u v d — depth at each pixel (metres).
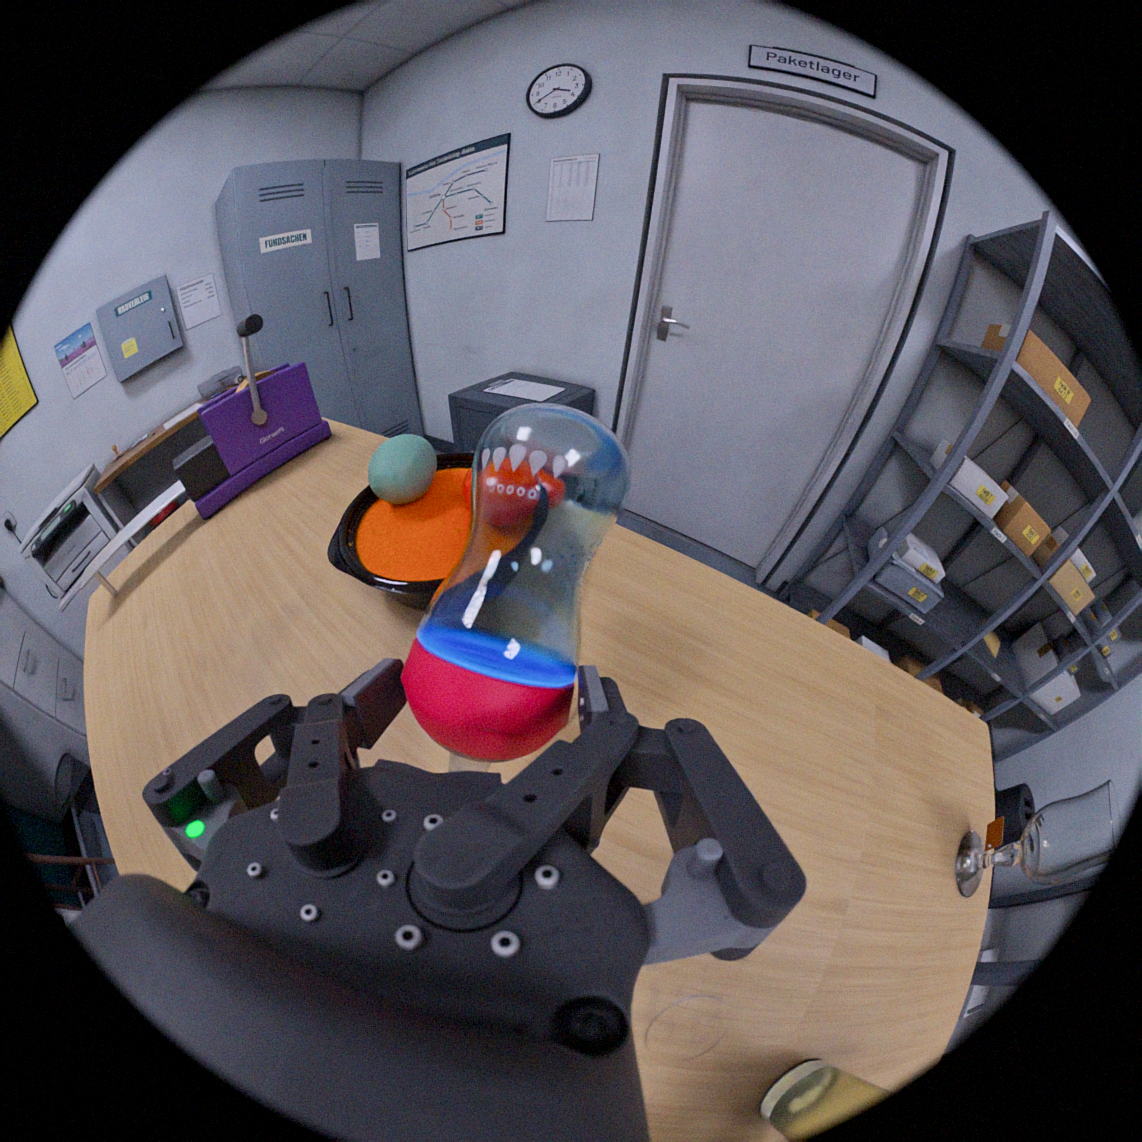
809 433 1.022
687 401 1.229
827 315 0.696
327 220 0.689
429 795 0.054
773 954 0.093
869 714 0.207
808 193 0.413
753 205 0.548
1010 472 0.458
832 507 1.069
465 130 0.537
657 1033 0.064
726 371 1.056
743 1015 0.063
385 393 1.631
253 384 0.280
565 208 0.769
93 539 0.412
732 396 1.111
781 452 1.143
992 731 0.744
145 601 0.202
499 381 1.276
